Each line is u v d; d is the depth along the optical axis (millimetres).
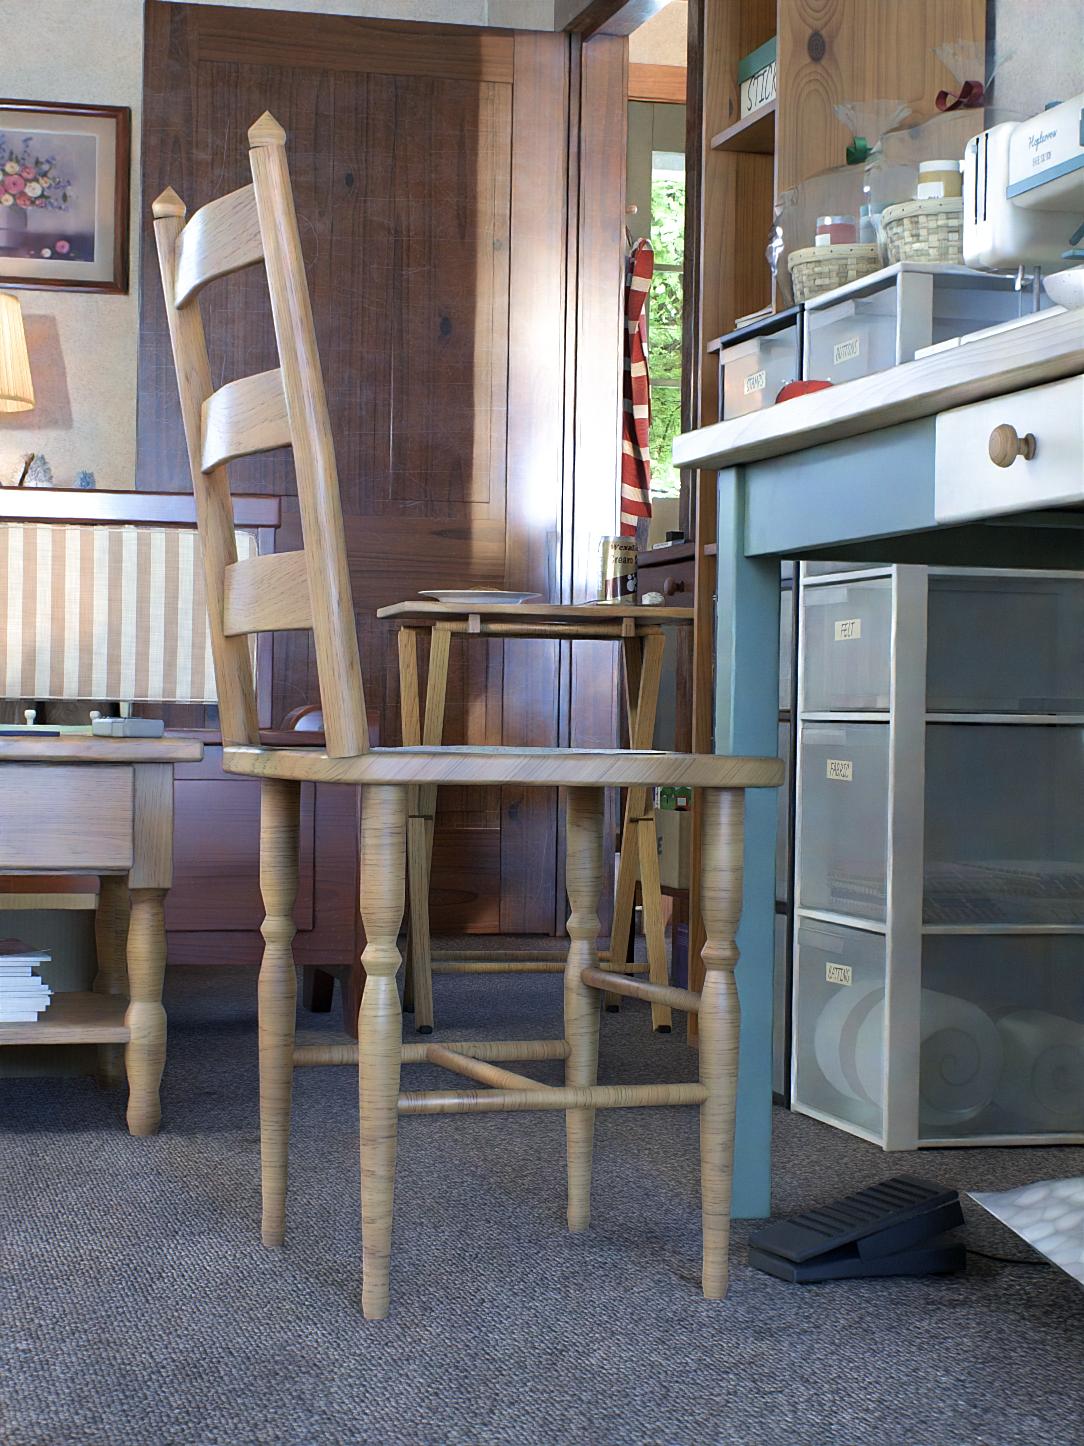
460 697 6122
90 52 6781
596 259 6233
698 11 5249
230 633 2491
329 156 6048
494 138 6133
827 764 3378
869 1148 3197
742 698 2720
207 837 4136
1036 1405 1999
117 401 6802
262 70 6011
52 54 6759
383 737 6085
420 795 4418
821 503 2507
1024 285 2693
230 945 4152
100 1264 2451
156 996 3203
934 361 2123
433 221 6101
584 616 4345
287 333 2199
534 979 5199
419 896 4373
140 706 5950
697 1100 2343
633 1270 2465
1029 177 2603
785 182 3854
